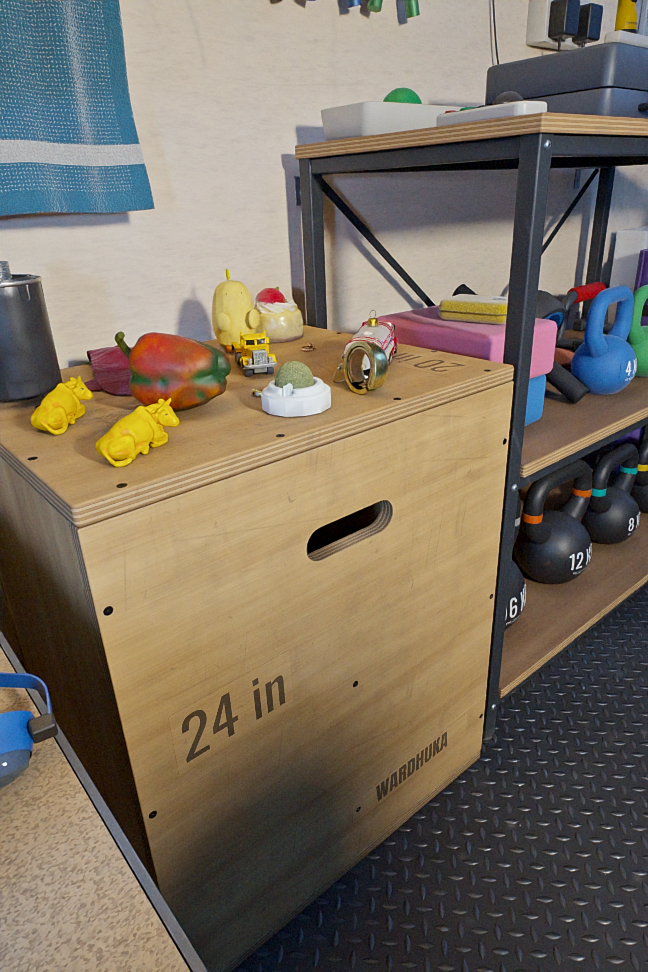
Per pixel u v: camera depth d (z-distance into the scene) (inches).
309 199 36.72
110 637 18.95
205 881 25.17
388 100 35.31
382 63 40.28
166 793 22.36
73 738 28.89
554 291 60.25
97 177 28.95
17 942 10.68
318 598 24.44
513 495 32.30
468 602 31.83
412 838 33.70
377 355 24.18
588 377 40.78
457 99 45.22
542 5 46.17
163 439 20.76
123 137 29.16
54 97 26.67
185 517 19.39
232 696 23.01
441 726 33.91
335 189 40.85
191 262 36.06
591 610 44.50
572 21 46.10
